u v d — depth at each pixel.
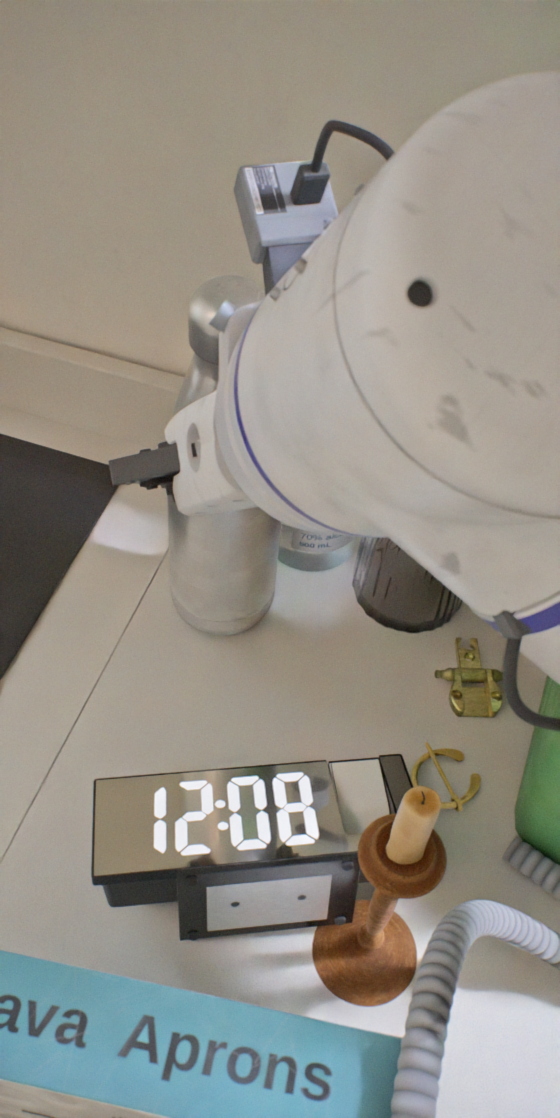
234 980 0.551
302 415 0.272
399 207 0.209
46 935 0.560
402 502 0.261
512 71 0.549
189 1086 0.381
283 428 0.292
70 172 0.688
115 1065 0.383
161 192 0.677
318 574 0.733
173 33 0.594
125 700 0.657
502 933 0.490
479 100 0.213
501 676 0.678
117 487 0.798
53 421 0.844
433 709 0.668
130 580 0.744
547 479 0.216
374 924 0.517
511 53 0.543
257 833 0.555
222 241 0.690
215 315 0.367
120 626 0.718
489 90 0.215
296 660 0.685
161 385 0.776
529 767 0.593
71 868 0.584
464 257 0.208
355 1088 0.384
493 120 0.210
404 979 0.553
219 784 0.587
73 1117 0.411
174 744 0.639
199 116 0.628
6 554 0.747
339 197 0.638
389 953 0.553
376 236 0.211
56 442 0.829
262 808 0.571
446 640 0.704
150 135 0.648
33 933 0.560
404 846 0.436
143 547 0.765
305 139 0.616
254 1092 0.381
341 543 0.709
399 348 0.209
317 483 0.297
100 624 0.718
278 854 0.543
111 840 0.549
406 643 0.700
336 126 0.356
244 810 0.570
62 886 0.577
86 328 0.791
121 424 0.821
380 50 0.563
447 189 0.207
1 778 0.639
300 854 0.543
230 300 0.500
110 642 0.709
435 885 0.452
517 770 0.643
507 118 0.211
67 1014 0.394
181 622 0.698
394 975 0.551
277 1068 0.386
